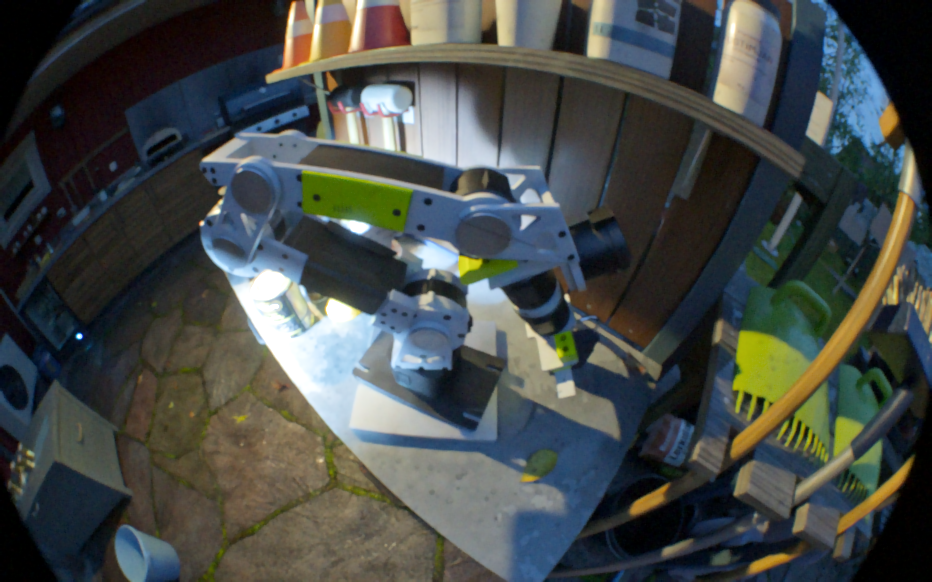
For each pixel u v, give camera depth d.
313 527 0.878
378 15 0.292
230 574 0.646
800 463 0.147
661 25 0.131
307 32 0.417
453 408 0.412
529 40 0.216
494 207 0.204
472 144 0.497
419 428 0.401
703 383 0.593
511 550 0.299
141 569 0.397
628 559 0.381
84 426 0.618
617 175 0.361
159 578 0.410
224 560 0.684
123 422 0.976
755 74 0.096
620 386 0.456
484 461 0.386
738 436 0.192
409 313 0.294
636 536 0.792
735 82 0.116
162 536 0.643
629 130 0.307
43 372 0.773
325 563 0.782
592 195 0.409
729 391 0.229
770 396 0.196
